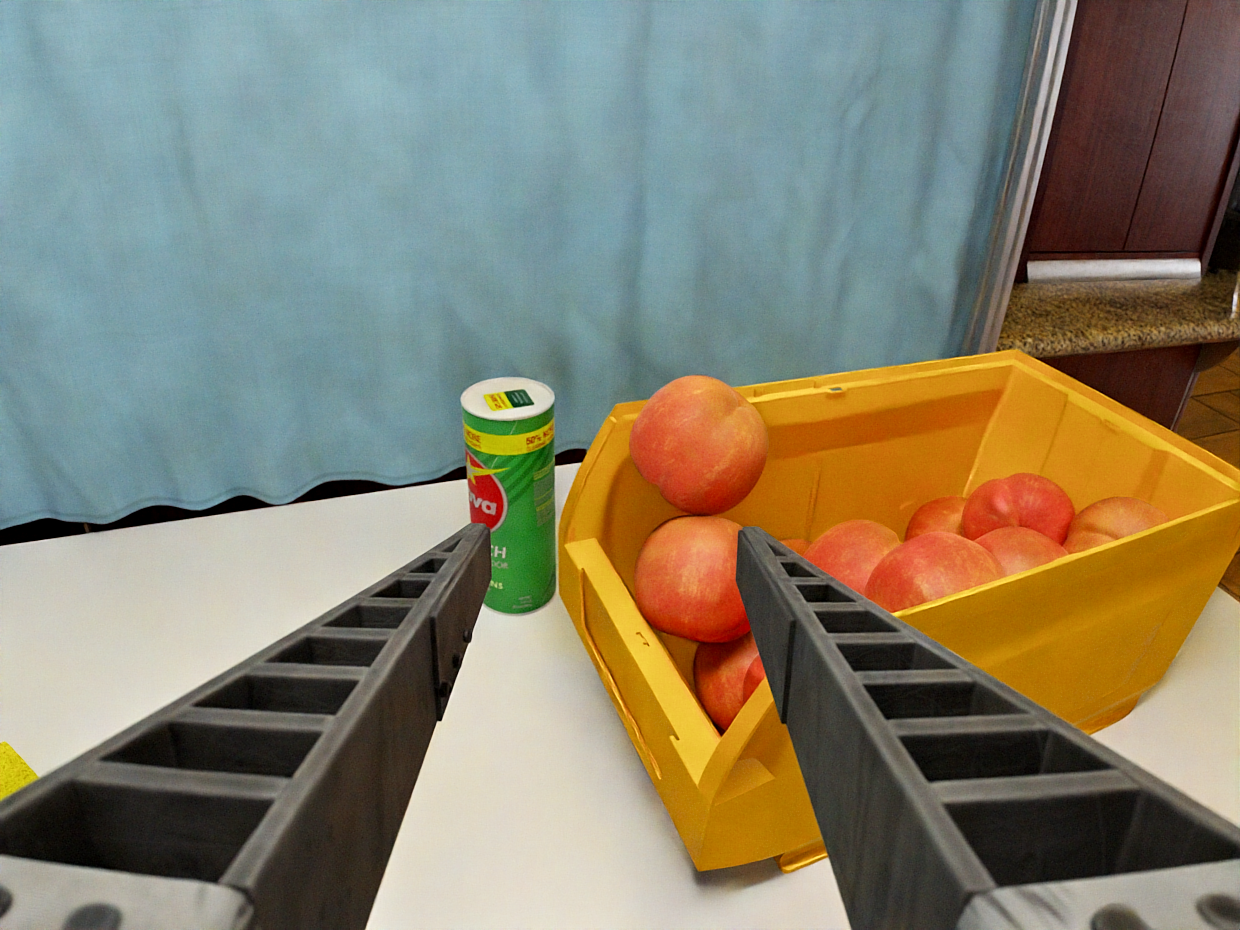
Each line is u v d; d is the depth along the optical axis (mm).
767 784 358
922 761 86
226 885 58
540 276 718
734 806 353
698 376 455
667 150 710
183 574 627
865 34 709
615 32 629
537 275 714
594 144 677
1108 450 525
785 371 870
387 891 403
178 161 571
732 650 469
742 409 445
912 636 113
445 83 615
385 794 96
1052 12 709
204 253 607
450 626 132
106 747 76
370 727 90
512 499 550
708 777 344
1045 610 391
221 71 543
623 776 480
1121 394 1553
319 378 709
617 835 443
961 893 60
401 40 579
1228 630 610
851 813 90
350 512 720
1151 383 1573
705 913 402
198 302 634
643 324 804
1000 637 383
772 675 134
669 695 403
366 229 637
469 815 449
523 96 626
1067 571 367
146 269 597
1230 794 463
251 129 580
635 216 736
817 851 431
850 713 92
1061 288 1333
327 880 74
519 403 539
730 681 464
